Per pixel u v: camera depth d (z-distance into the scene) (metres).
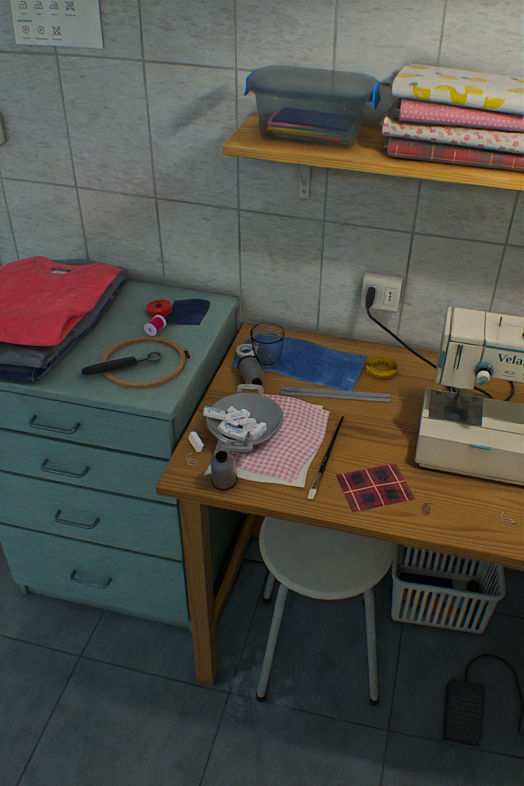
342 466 1.396
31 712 1.729
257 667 1.856
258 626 1.952
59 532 1.749
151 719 1.734
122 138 1.584
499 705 1.794
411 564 2.138
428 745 1.707
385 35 1.337
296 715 1.758
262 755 1.676
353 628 1.958
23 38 1.488
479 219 1.511
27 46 1.501
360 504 1.316
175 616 1.859
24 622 1.932
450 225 1.533
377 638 1.937
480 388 1.578
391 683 1.835
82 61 1.497
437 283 1.622
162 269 1.771
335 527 1.292
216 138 1.535
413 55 1.347
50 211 1.742
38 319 1.458
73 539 1.760
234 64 1.433
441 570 2.091
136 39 1.445
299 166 1.530
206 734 1.711
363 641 1.928
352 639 1.931
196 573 1.534
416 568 2.102
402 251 1.594
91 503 1.650
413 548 2.181
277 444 1.437
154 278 1.792
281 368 1.644
